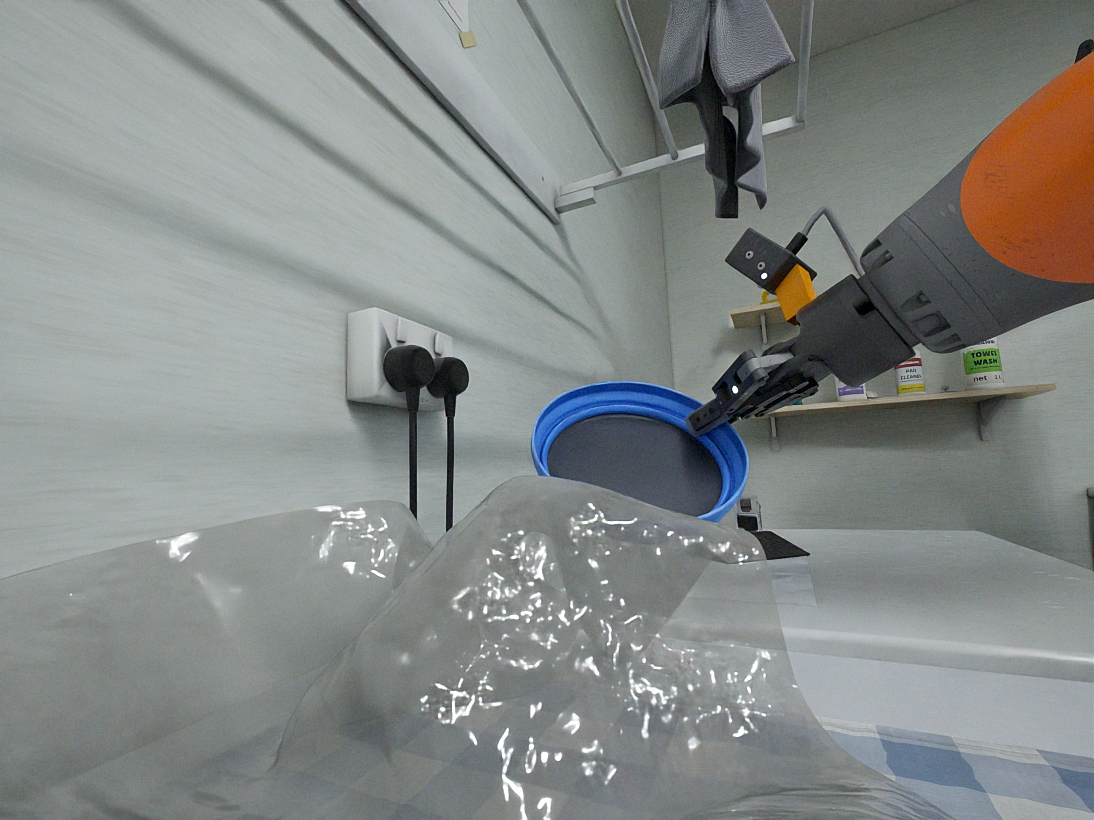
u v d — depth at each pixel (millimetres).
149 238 322
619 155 1510
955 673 273
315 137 453
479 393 667
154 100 332
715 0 441
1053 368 1502
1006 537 1511
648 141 1972
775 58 436
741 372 379
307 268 432
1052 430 1490
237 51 390
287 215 418
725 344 1917
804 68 666
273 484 385
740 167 622
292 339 412
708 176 2008
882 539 730
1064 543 1455
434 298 595
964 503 1562
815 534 807
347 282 472
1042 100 275
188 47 356
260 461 377
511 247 793
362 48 520
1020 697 243
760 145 572
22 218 267
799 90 707
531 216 875
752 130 563
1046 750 199
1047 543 1471
